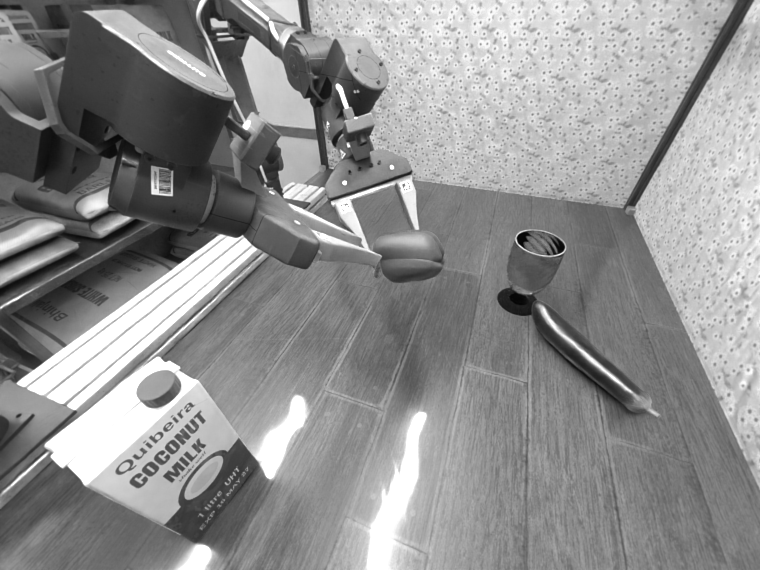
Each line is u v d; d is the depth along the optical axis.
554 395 0.478
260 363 0.525
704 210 0.596
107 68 0.173
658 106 0.747
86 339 0.516
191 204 0.231
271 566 0.336
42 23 1.241
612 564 0.335
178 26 1.440
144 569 0.336
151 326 0.534
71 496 0.386
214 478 0.341
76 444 0.240
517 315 0.600
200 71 0.202
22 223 1.007
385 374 0.507
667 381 0.494
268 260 0.736
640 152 0.813
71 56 0.167
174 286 0.610
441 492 0.385
